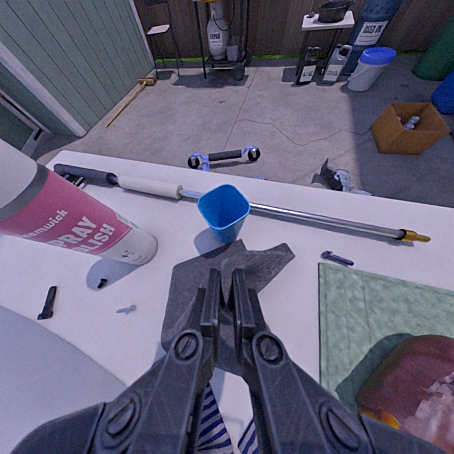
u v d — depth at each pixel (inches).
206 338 2.22
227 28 72.04
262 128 61.34
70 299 9.86
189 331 2.13
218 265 9.39
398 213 10.03
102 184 14.48
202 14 83.34
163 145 63.51
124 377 7.75
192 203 12.28
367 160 48.19
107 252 7.21
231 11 79.58
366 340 7.24
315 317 8.00
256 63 89.44
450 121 51.78
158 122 72.05
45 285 10.49
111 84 80.35
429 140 42.63
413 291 7.90
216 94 78.03
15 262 11.60
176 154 59.93
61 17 58.01
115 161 15.86
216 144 59.99
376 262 8.86
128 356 8.13
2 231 4.20
